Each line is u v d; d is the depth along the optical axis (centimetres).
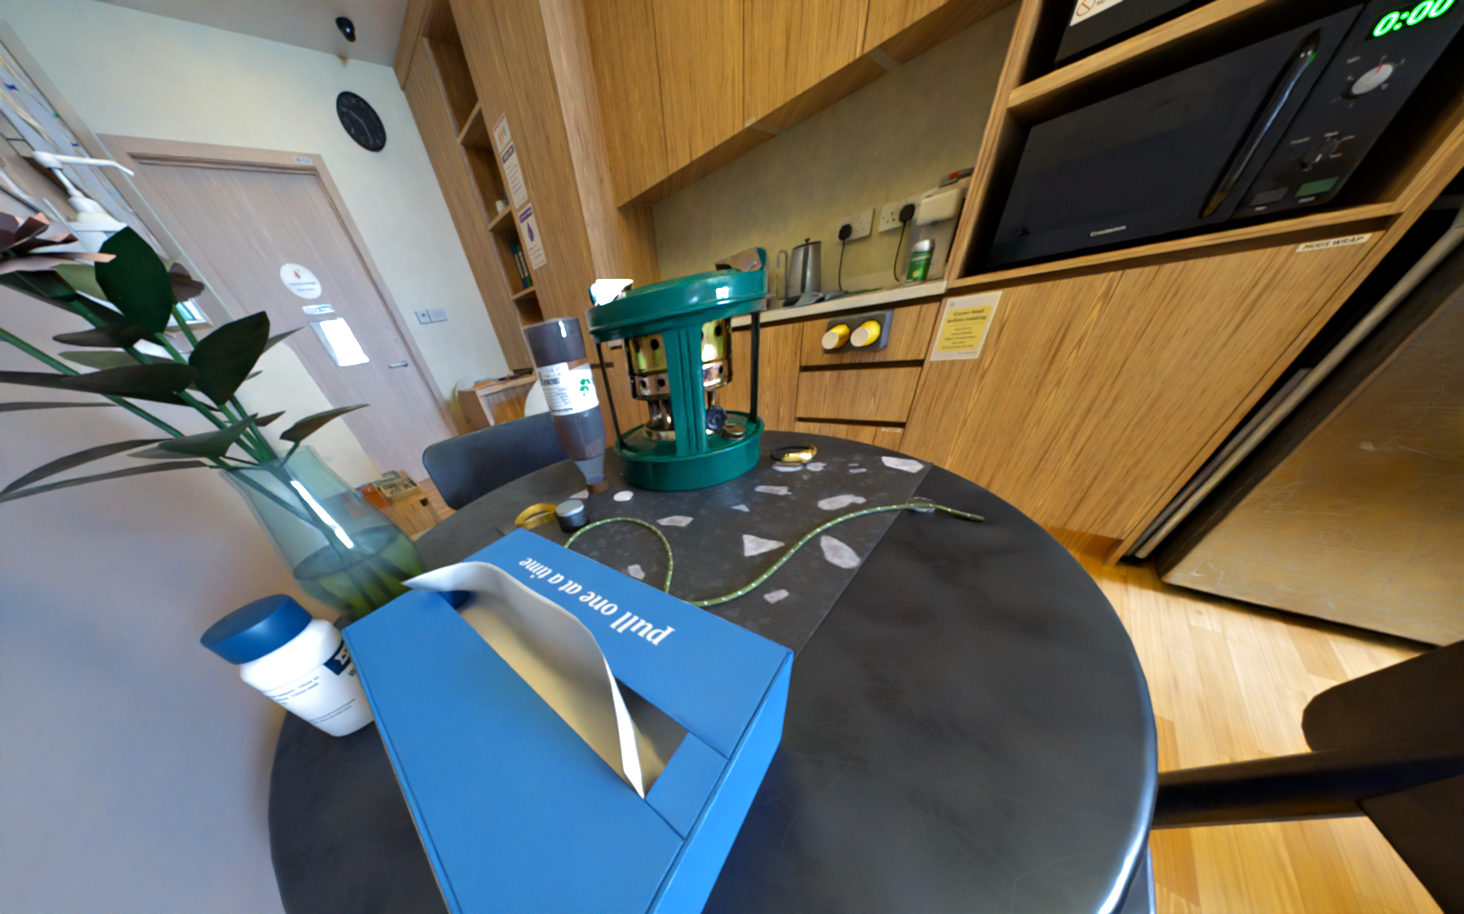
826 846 13.4
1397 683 20.2
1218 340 76.0
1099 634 18.5
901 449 131.4
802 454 41.4
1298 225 64.8
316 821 17.6
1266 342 72.4
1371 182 66.4
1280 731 67.5
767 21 115.8
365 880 15.1
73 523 22.9
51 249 46.5
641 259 214.7
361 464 101.5
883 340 114.3
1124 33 68.7
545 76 158.0
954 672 18.2
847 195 144.7
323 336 255.6
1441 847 17.6
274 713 28.4
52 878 12.7
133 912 14.0
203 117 192.1
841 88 125.1
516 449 90.2
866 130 131.8
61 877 12.9
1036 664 17.8
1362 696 21.3
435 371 305.1
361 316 266.4
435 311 288.6
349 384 274.3
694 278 31.3
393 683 14.6
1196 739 68.7
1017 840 12.6
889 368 121.3
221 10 178.7
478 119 206.3
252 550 43.1
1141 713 15.2
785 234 167.2
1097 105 73.0
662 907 7.9
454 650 15.6
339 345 262.9
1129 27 67.5
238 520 45.0
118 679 19.2
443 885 8.6
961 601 21.9
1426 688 19.3
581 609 16.3
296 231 231.6
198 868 16.9
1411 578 69.7
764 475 42.1
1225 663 79.1
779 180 158.3
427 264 277.9
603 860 8.4
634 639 14.2
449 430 334.3
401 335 284.4
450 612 18.0
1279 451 76.3
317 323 251.4
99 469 28.2
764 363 152.9
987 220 103.5
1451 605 68.2
